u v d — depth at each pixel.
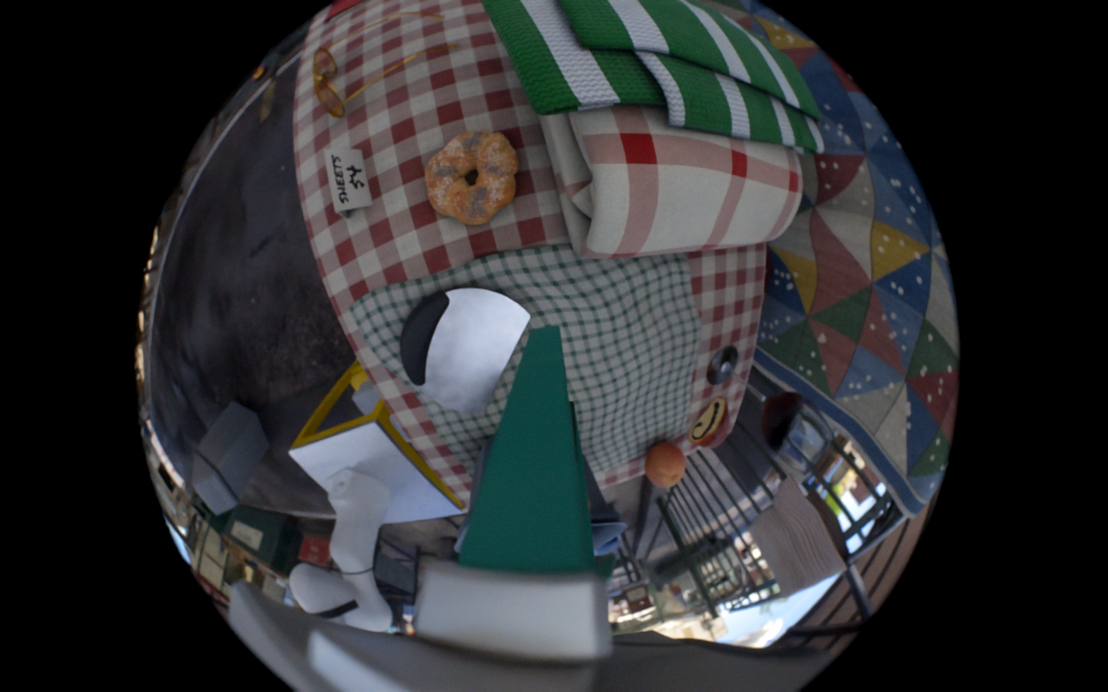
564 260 0.252
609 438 0.395
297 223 0.620
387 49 0.081
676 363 0.346
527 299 0.265
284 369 0.899
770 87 0.059
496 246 0.235
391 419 0.796
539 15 0.051
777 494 0.407
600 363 0.321
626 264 0.259
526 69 0.079
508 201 0.200
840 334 0.218
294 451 0.425
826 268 0.218
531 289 0.256
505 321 0.260
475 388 0.299
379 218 0.194
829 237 0.174
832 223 0.157
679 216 0.166
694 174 0.135
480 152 0.169
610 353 0.317
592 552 0.062
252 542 0.948
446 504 0.586
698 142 0.117
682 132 0.114
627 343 0.312
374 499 0.469
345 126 0.127
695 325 0.317
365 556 0.346
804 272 0.274
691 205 0.159
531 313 0.274
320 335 0.884
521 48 0.068
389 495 0.527
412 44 0.089
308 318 0.831
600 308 0.278
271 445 1.099
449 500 0.585
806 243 0.231
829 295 0.232
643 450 0.431
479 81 0.141
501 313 0.255
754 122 0.093
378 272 0.220
